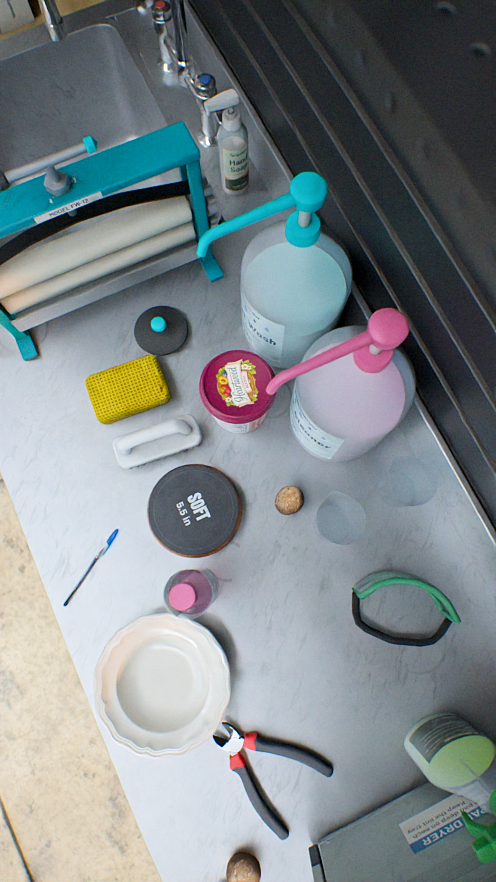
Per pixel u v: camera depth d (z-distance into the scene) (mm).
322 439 685
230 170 840
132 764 712
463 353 583
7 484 794
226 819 699
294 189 523
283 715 727
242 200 901
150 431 721
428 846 568
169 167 632
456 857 526
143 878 1460
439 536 781
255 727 724
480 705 731
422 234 551
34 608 1618
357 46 193
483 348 539
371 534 781
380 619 755
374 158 572
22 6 1000
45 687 1568
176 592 579
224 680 701
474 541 736
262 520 785
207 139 915
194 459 804
